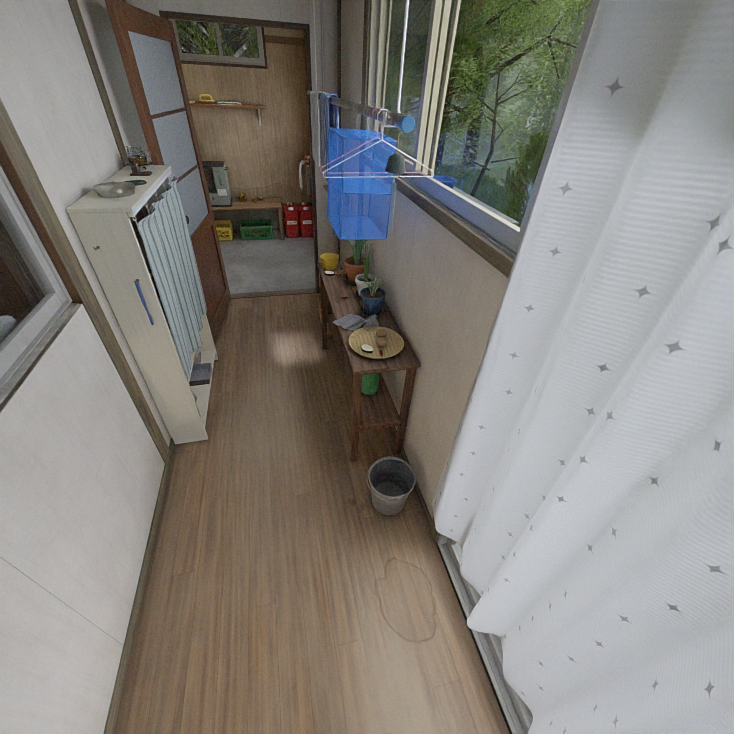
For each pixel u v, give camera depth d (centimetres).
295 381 265.8
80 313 131.9
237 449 215.2
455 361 134.9
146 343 170.5
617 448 61.2
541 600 99.4
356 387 174.1
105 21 186.9
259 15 239.1
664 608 61.0
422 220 149.5
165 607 150.2
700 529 50.2
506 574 98.9
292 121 451.1
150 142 196.3
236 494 192.1
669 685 59.5
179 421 205.5
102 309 148.5
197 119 427.6
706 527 49.4
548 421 80.9
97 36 174.9
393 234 187.4
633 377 54.1
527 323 83.5
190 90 410.0
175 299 171.8
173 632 143.7
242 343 300.2
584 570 80.2
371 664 138.7
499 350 90.9
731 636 52.2
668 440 57.3
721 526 47.9
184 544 170.6
